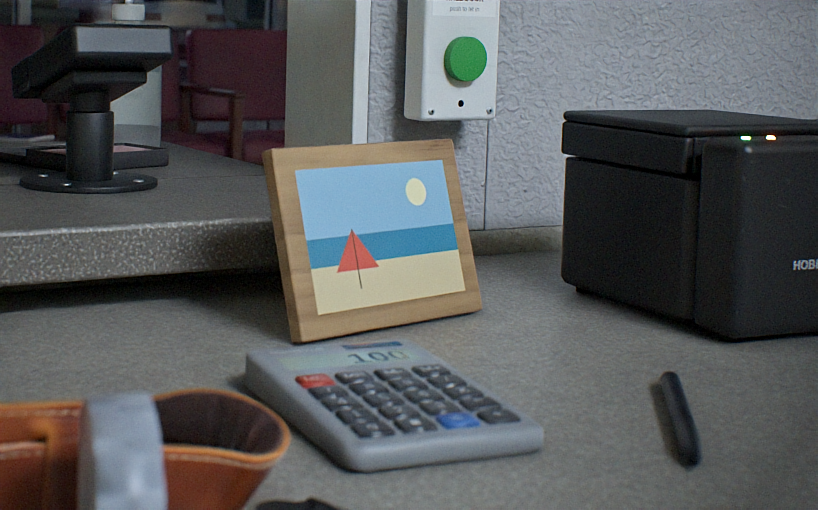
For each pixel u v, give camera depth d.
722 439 0.624
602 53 1.150
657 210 0.865
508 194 1.116
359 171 0.831
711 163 0.817
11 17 7.188
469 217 1.099
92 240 0.838
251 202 0.964
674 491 0.552
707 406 0.678
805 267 0.820
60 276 0.830
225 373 0.715
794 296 0.819
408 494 0.539
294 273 0.781
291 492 0.538
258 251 0.895
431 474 0.564
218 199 0.976
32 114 5.086
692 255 0.839
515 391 0.695
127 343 0.776
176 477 0.456
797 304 0.820
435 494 0.540
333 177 0.816
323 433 0.586
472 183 1.097
